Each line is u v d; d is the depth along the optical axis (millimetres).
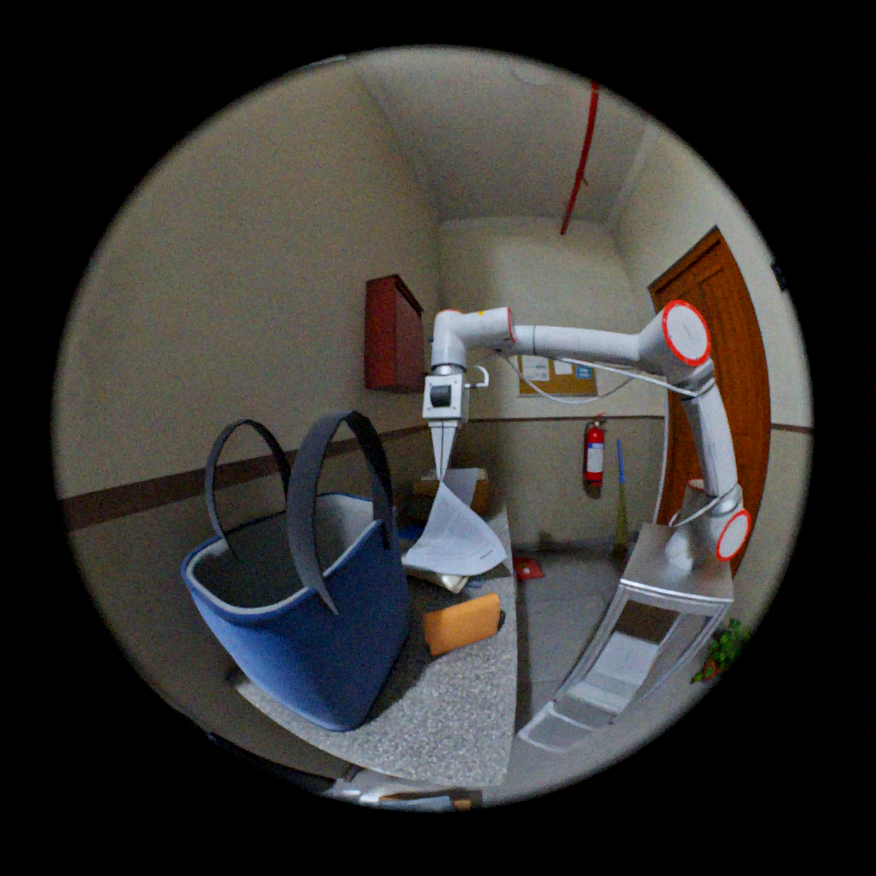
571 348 459
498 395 1666
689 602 183
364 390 578
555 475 1596
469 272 1639
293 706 65
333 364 450
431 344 516
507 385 1645
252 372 260
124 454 80
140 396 101
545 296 1513
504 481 1694
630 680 235
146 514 96
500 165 871
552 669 577
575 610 925
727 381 522
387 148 542
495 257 1575
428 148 754
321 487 405
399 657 218
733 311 337
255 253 218
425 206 1229
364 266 542
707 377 197
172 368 139
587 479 1413
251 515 246
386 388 625
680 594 213
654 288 998
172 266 99
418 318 756
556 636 780
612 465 1472
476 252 1607
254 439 266
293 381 343
